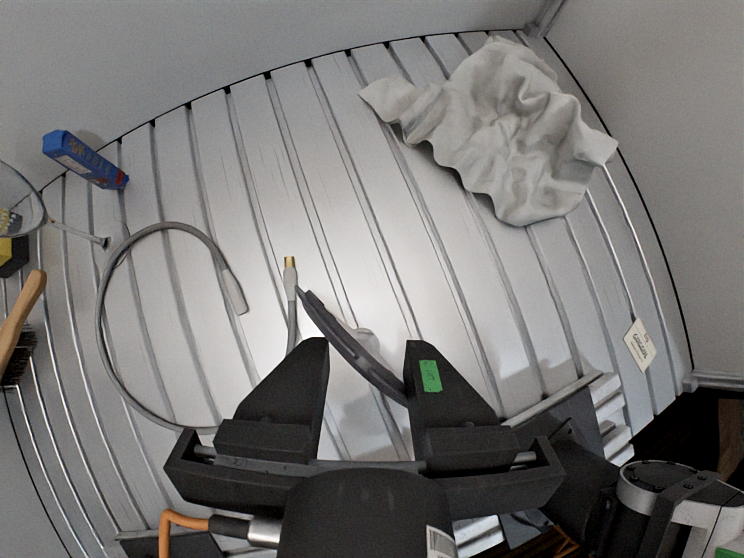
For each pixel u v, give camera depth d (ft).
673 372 1.034
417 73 1.108
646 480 0.409
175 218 0.962
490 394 0.999
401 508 0.236
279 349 0.933
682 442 3.453
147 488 0.821
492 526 0.772
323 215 0.999
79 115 0.763
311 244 0.984
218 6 0.693
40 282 0.745
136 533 0.761
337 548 0.197
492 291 1.006
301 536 0.217
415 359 0.526
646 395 1.000
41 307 0.866
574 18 0.993
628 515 0.395
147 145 0.990
